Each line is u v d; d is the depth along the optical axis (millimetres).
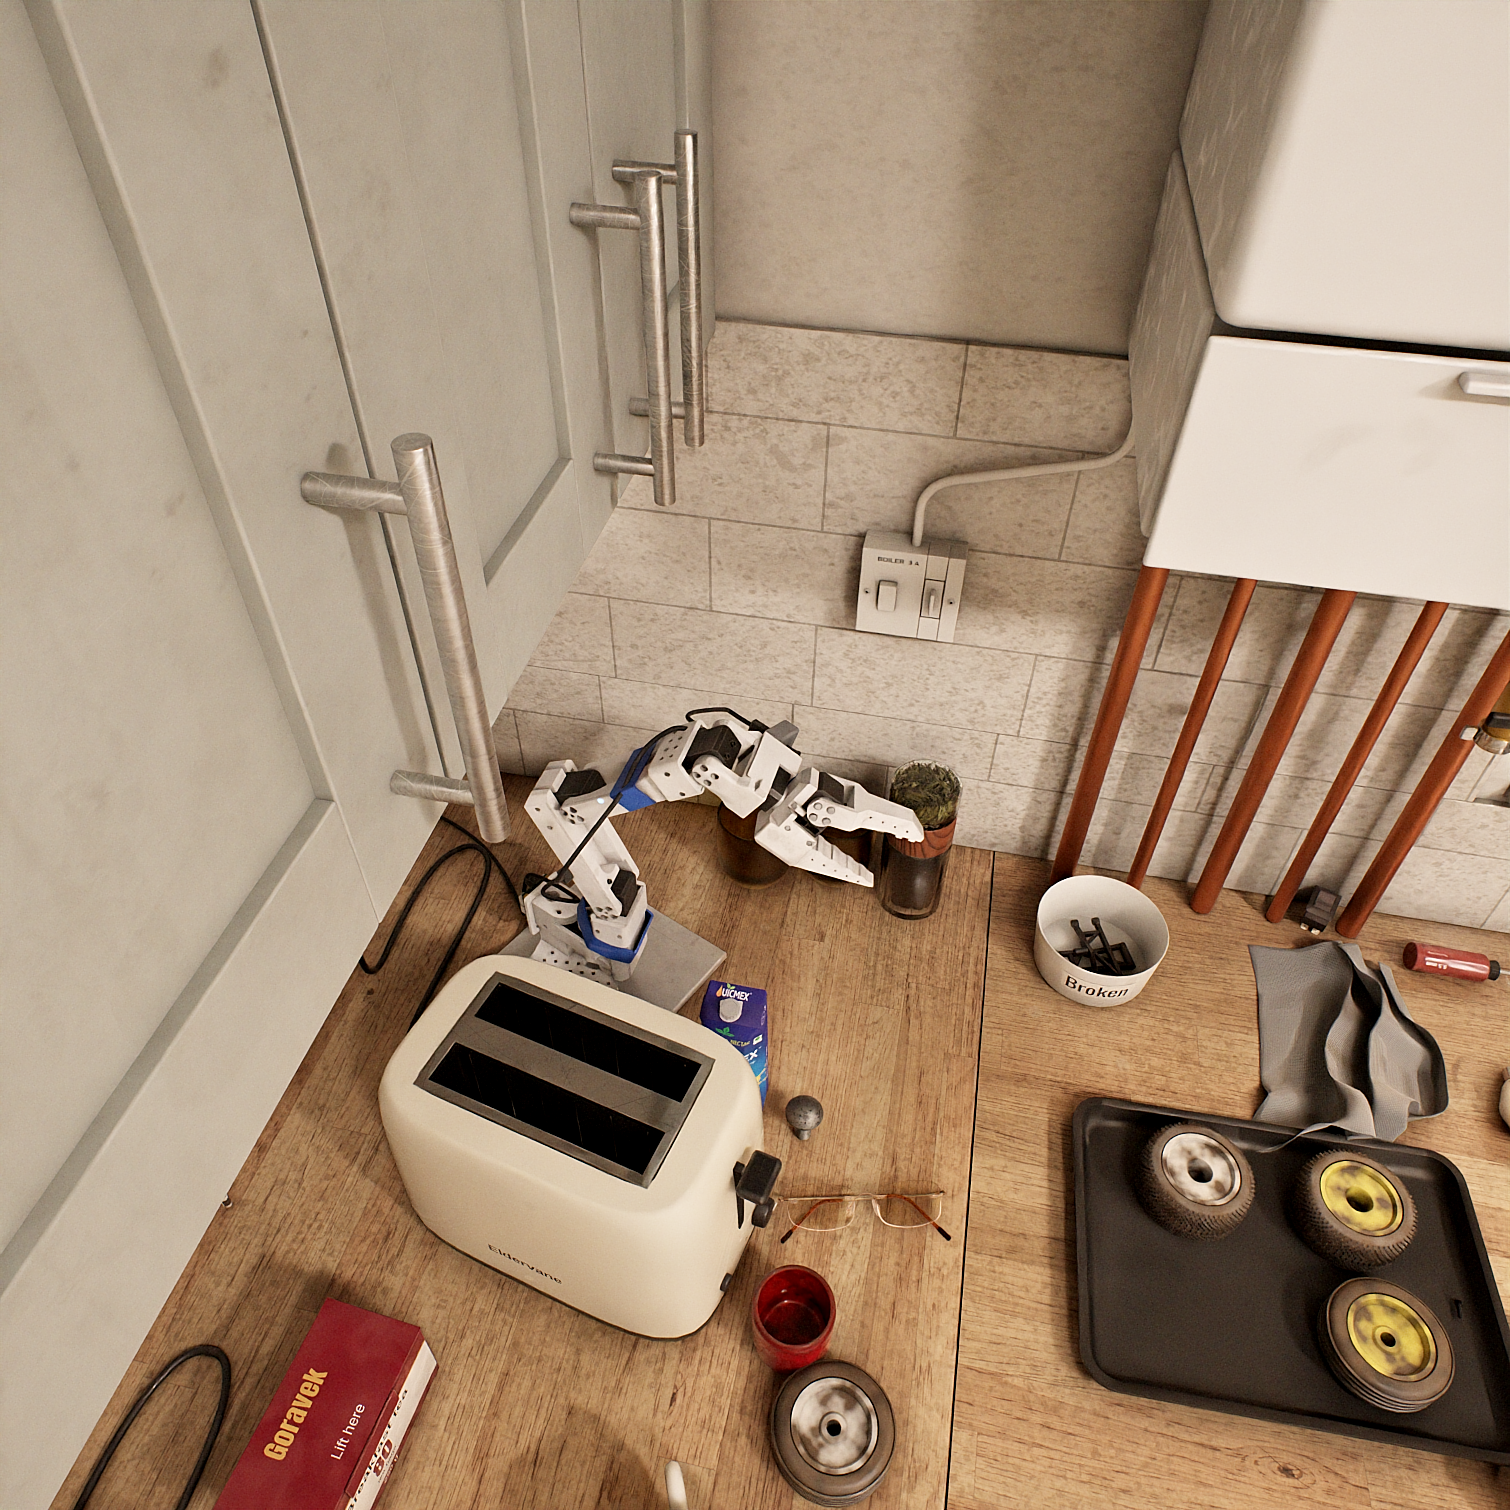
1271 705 994
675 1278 758
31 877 270
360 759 405
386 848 436
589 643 1113
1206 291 555
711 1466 779
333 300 346
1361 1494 770
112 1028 307
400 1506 760
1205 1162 898
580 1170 734
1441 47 429
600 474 626
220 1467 776
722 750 811
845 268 825
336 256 343
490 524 507
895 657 1045
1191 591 934
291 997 383
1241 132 516
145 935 315
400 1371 753
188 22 268
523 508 543
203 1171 346
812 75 745
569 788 892
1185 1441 792
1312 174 466
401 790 430
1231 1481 775
